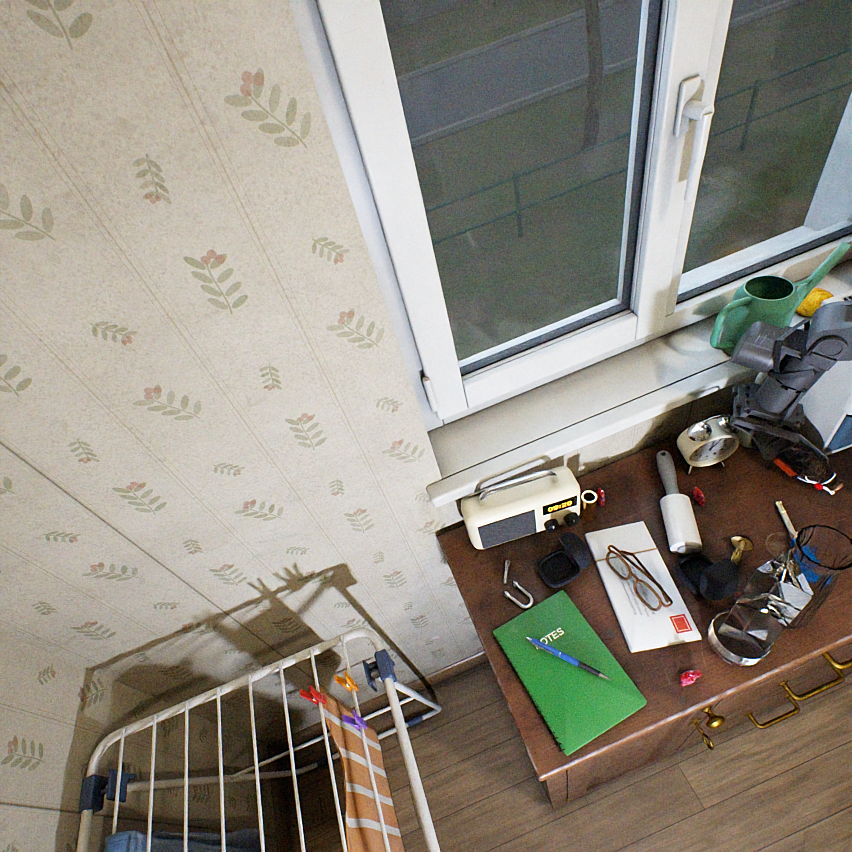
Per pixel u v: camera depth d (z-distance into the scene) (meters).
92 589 0.842
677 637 0.806
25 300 0.516
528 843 1.339
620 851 1.289
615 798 1.360
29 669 0.866
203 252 0.539
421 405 0.965
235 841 1.078
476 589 0.948
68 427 0.628
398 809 1.453
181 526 0.808
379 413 0.779
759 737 1.377
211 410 0.677
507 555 0.980
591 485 1.041
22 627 0.851
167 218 0.506
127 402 0.630
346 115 0.601
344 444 0.800
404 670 1.528
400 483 0.911
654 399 0.951
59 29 0.394
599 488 1.006
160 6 0.403
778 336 0.753
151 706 1.132
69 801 0.840
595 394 0.993
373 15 0.528
